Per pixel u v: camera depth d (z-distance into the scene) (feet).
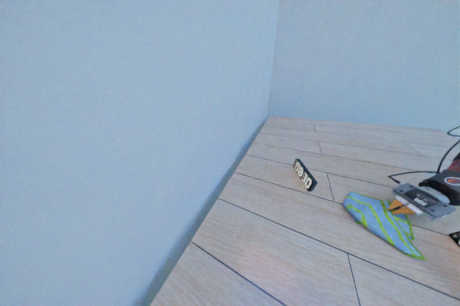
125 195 0.677
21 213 0.392
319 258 0.964
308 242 1.061
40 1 0.346
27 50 0.346
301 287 0.842
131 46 0.563
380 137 2.454
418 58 2.574
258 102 3.119
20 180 0.379
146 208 0.814
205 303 0.817
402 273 0.851
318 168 1.831
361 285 0.824
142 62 0.617
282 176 1.750
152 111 0.716
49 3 0.359
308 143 2.463
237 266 0.965
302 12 2.907
